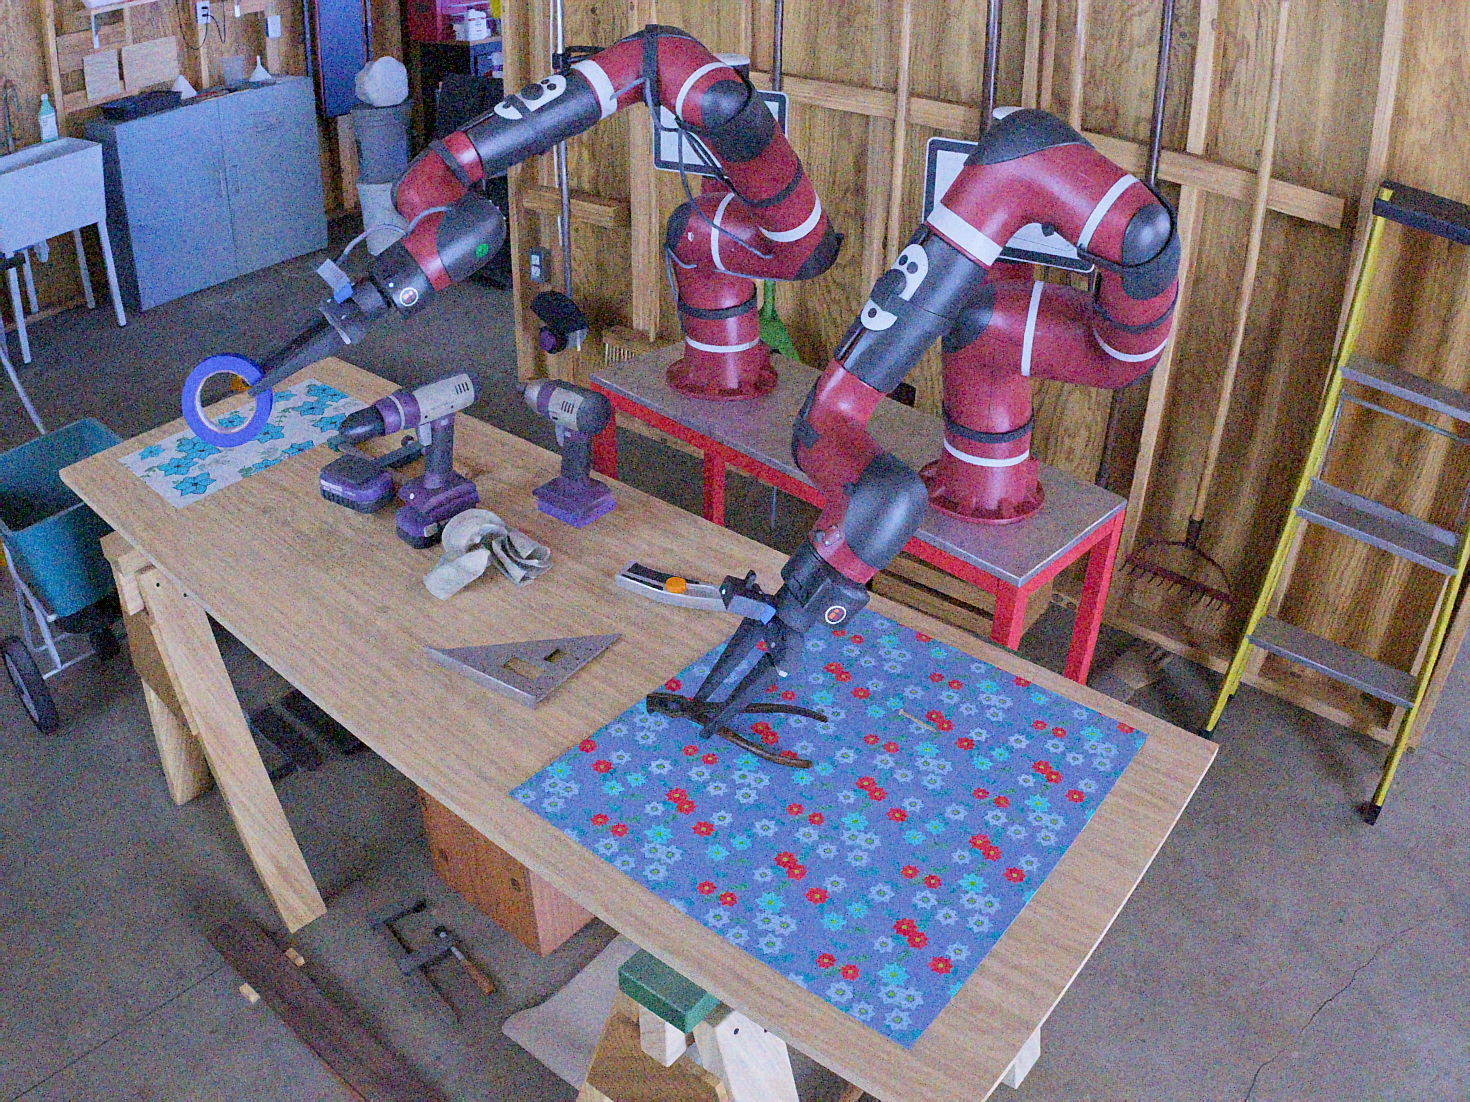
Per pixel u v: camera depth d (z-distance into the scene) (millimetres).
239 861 2124
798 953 1058
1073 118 2270
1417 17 1807
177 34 4968
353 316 1331
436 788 1257
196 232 4953
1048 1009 987
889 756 1303
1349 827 2158
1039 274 2677
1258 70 2101
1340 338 2137
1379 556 2328
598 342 3828
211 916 1993
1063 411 2783
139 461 1933
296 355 1330
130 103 4733
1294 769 2332
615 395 2158
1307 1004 1774
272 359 1365
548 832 1203
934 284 1215
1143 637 2766
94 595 2303
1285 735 2434
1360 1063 1638
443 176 1424
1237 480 2523
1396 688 2083
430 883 2108
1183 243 2307
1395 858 2062
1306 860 2090
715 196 1892
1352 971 1824
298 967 1821
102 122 4555
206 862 2114
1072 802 1227
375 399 2142
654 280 3309
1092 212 1120
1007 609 1629
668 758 1303
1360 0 1877
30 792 2237
